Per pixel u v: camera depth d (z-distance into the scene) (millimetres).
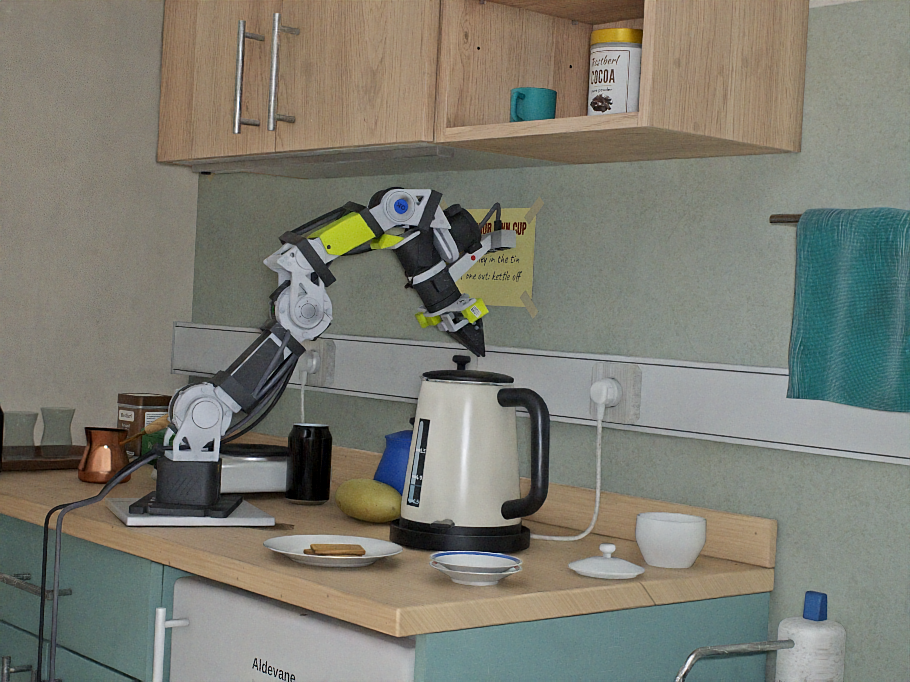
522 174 2334
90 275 2906
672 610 1819
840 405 1842
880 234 1747
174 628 1954
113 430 2499
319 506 2298
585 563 1804
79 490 2337
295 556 1759
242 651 1834
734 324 2018
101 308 2924
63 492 2304
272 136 2309
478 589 1676
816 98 1929
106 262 2926
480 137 1981
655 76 1764
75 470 2597
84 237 2894
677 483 2085
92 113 2892
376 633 1680
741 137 1867
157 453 2128
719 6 1829
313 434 2288
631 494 2148
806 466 1925
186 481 2077
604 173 2204
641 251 2146
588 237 2225
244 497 2357
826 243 1807
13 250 2805
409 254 2196
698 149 1970
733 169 2026
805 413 1880
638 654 1784
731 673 1895
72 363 2891
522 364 2264
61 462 2587
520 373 2267
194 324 2971
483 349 2248
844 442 1836
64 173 2862
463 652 1610
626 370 2082
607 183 2199
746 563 1954
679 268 2092
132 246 2960
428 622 1574
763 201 1987
